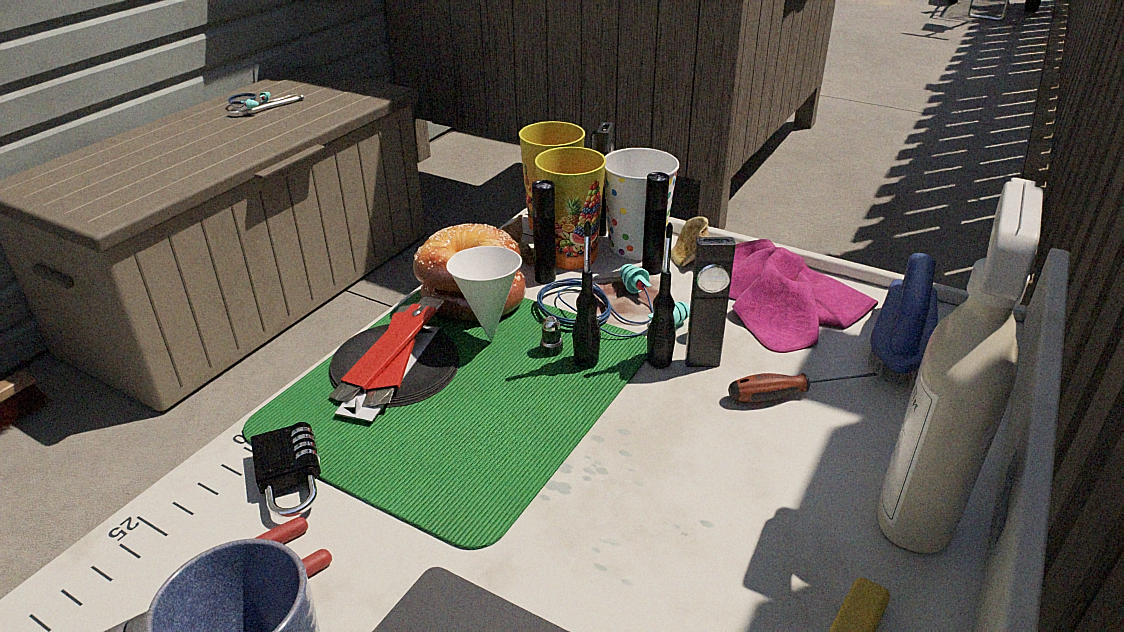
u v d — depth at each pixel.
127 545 0.605
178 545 0.606
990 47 5.044
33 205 1.926
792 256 0.874
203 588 0.475
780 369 0.784
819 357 0.800
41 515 1.822
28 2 2.028
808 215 3.067
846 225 2.998
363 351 0.799
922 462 0.550
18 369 2.288
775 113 3.158
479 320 0.794
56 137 2.197
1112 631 0.745
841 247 2.857
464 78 3.145
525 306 0.874
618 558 0.596
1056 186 2.730
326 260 2.503
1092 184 1.866
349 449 0.689
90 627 0.544
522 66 2.981
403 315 0.804
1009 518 0.537
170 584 0.455
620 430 0.712
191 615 0.470
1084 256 1.650
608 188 0.926
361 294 2.615
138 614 0.554
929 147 3.637
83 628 0.543
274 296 2.350
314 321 2.486
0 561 1.710
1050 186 2.928
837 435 0.705
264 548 0.477
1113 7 2.536
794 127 3.842
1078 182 2.133
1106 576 1.021
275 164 2.182
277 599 0.497
